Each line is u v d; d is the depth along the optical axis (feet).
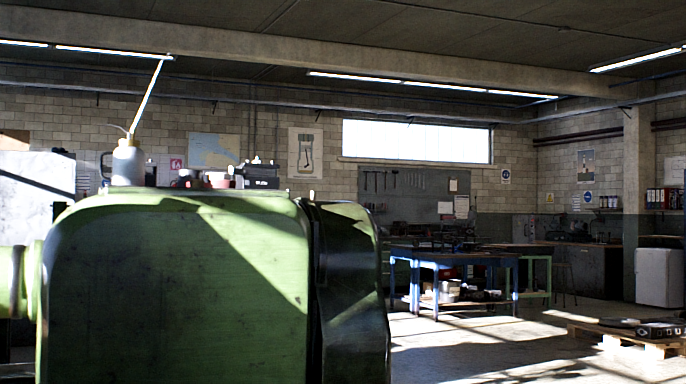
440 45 27.763
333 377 5.439
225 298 5.141
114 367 4.827
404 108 38.838
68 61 31.876
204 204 5.138
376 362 5.585
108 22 24.141
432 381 17.029
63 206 14.067
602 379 17.485
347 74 32.826
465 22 24.376
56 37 23.511
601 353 20.829
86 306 4.766
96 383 4.778
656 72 32.138
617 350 21.332
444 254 26.680
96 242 4.802
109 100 32.764
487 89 35.728
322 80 35.544
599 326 23.047
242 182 5.607
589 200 37.972
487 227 40.770
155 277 4.950
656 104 33.822
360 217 5.988
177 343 4.998
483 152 41.181
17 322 20.356
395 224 36.915
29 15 23.164
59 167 20.909
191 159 34.174
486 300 27.929
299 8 23.036
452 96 39.694
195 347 5.047
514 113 41.719
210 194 5.265
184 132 34.089
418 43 27.500
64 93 32.002
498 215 41.090
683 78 32.365
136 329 4.890
